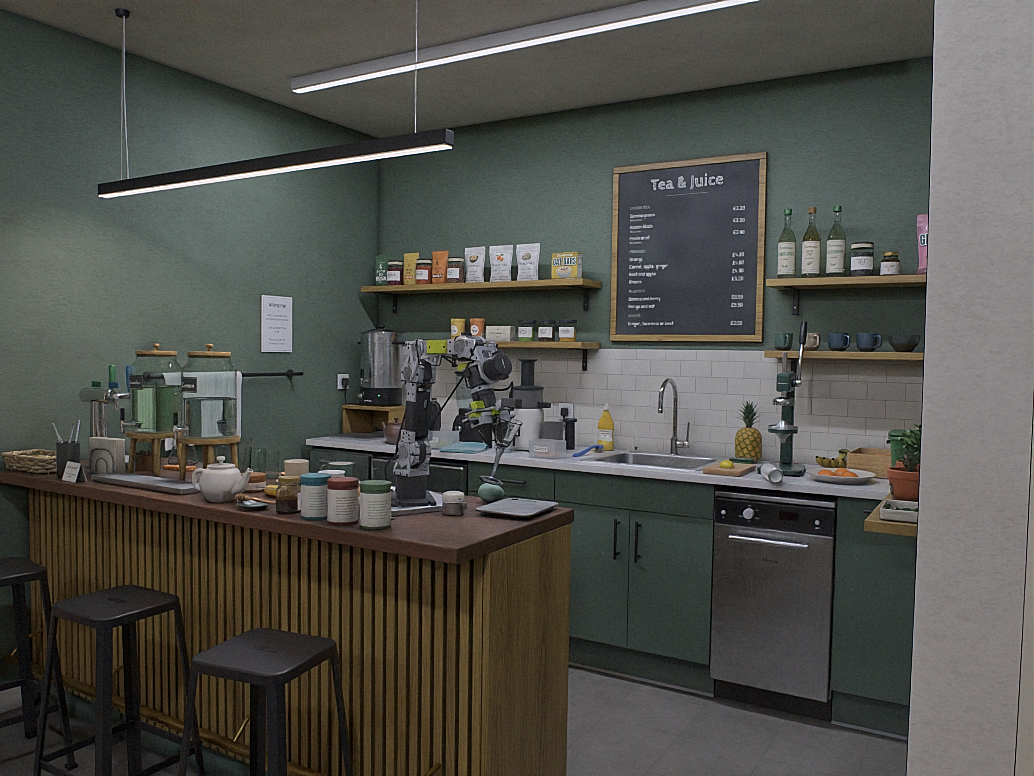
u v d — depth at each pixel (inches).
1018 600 38.10
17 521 121.44
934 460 39.77
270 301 161.66
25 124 120.28
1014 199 37.71
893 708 116.99
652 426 155.93
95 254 130.51
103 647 84.58
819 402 140.27
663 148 153.46
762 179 143.48
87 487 104.78
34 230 122.08
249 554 97.83
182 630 92.82
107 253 132.26
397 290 176.17
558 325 165.90
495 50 125.54
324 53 133.80
